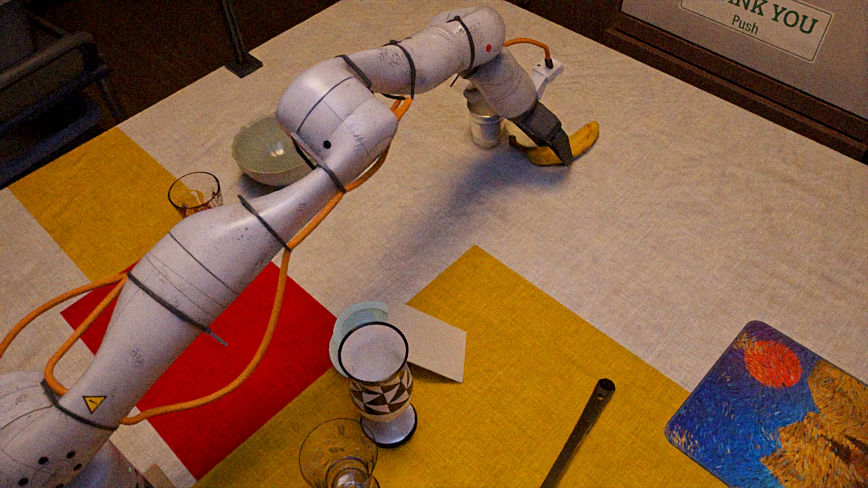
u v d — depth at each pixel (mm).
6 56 1504
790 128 1432
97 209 1251
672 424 933
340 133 676
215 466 929
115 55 2973
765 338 1010
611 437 929
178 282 638
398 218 1201
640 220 1171
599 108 1362
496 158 1285
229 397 995
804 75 1368
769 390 958
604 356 1008
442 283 1107
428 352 982
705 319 1040
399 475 909
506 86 1015
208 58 2925
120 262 1168
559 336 1033
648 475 893
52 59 1364
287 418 969
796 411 936
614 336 1029
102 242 1199
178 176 1296
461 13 925
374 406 839
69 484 702
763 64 1418
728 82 1495
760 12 1359
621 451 915
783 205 1177
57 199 1272
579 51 1485
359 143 678
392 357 889
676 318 1043
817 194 1190
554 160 1246
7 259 1184
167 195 1265
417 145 1319
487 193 1229
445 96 1409
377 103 698
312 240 1178
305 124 683
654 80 1410
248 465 928
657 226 1161
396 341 837
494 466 911
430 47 825
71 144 1675
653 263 1112
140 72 2885
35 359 1052
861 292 1057
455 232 1174
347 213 1214
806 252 1111
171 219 1226
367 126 679
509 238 1160
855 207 1167
